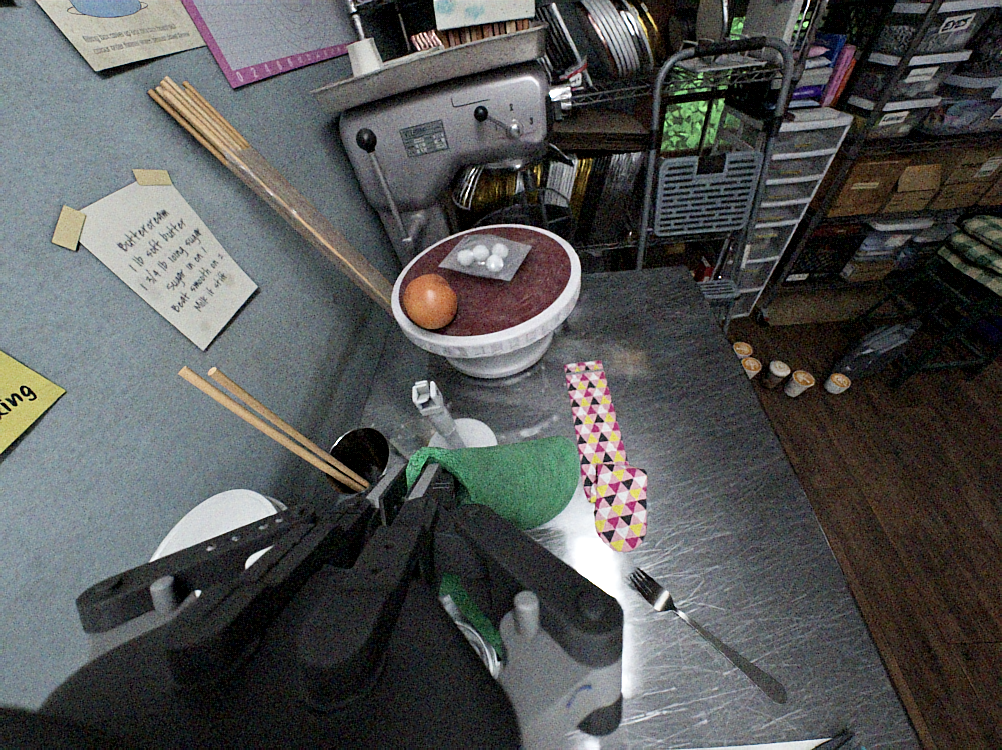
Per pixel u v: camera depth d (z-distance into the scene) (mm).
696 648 330
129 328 331
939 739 656
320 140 700
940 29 725
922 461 1068
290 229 605
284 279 586
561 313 506
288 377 583
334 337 733
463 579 93
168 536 289
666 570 387
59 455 262
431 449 147
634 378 581
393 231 912
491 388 634
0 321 229
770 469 431
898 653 780
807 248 1433
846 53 869
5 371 230
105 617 59
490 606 80
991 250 902
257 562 67
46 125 256
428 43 850
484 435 546
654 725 296
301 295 631
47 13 247
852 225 1200
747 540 385
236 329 478
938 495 989
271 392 540
